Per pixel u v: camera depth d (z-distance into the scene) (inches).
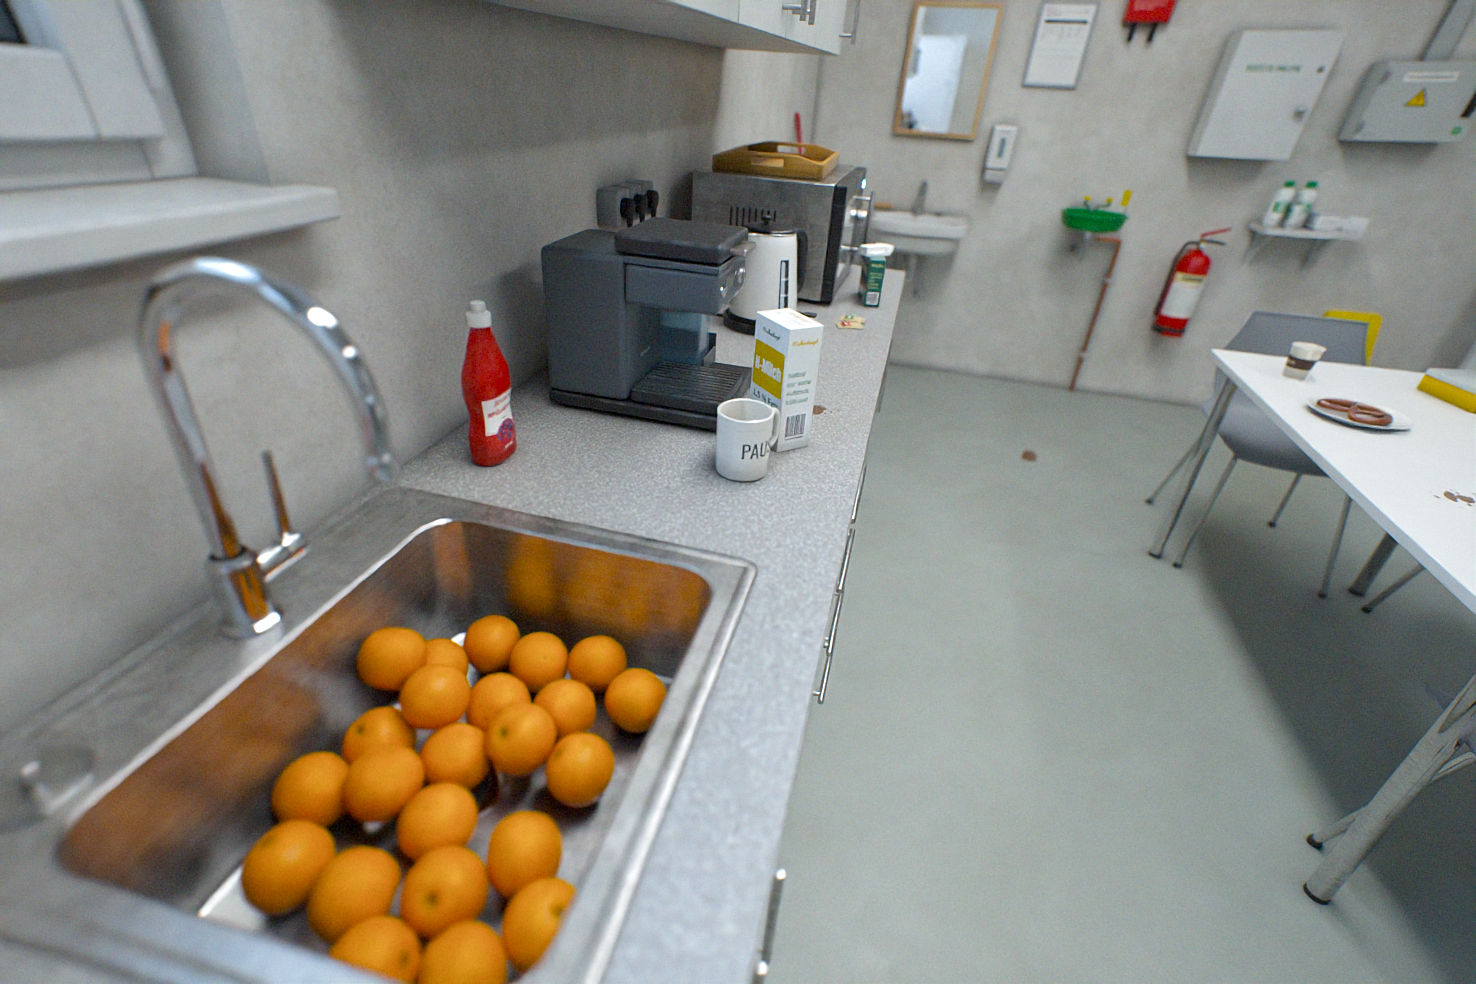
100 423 23.98
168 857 23.73
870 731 70.57
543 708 30.56
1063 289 148.20
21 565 22.67
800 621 29.75
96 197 24.06
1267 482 123.25
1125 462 126.74
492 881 24.86
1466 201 126.37
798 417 42.54
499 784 29.78
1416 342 137.31
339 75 30.63
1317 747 72.86
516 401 47.26
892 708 73.35
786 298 61.74
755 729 24.69
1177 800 66.09
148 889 23.20
